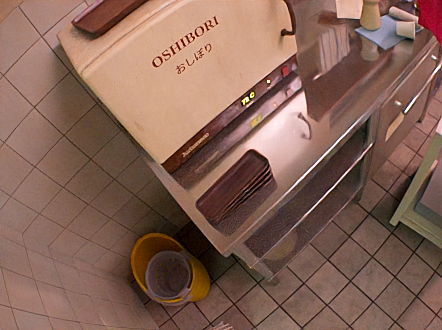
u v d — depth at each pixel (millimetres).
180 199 673
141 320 1251
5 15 480
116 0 537
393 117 1002
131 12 468
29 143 748
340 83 716
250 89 696
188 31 481
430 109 1527
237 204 598
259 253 876
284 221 905
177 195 680
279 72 724
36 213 899
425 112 1410
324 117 677
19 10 500
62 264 1025
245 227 599
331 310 1189
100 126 910
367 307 1146
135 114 518
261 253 874
